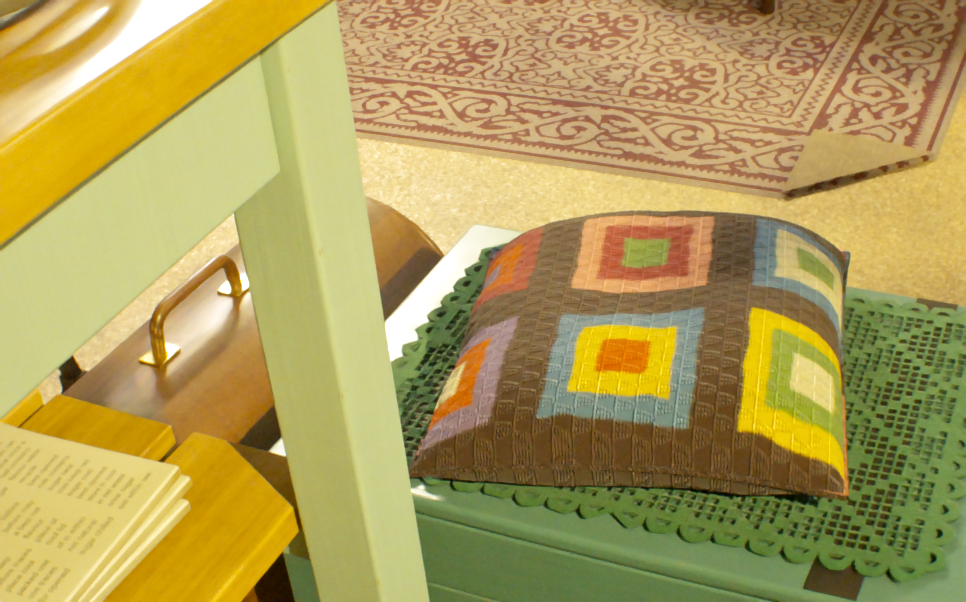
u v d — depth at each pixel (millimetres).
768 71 2187
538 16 2454
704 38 2315
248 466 718
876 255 1727
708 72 2201
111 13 459
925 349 977
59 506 669
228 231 1925
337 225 592
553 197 1920
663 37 2331
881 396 939
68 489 680
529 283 958
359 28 2484
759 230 966
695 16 2397
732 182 1900
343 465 648
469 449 876
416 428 959
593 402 855
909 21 2317
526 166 2002
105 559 638
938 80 2117
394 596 702
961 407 918
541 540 870
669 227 990
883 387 947
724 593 825
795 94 2111
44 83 414
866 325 1014
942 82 2110
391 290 1278
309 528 686
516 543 881
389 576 693
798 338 876
